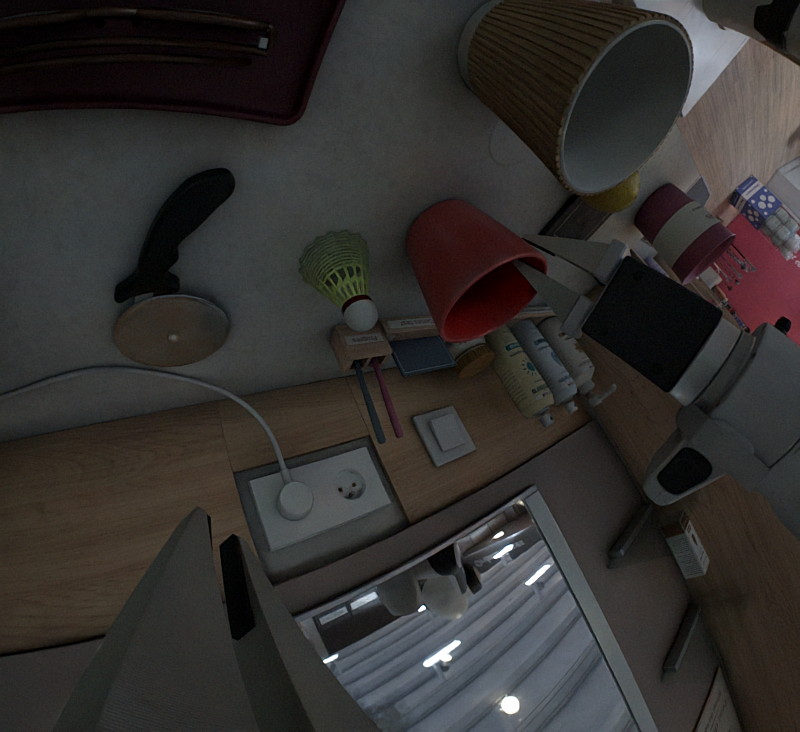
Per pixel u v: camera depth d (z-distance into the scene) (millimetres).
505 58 119
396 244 286
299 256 249
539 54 100
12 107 61
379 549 333
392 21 123
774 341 112
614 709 278
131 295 183
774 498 113
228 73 114
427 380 522
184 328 241
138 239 166
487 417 530
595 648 331
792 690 229
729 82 1117
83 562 206
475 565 351
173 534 61
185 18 67
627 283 178
